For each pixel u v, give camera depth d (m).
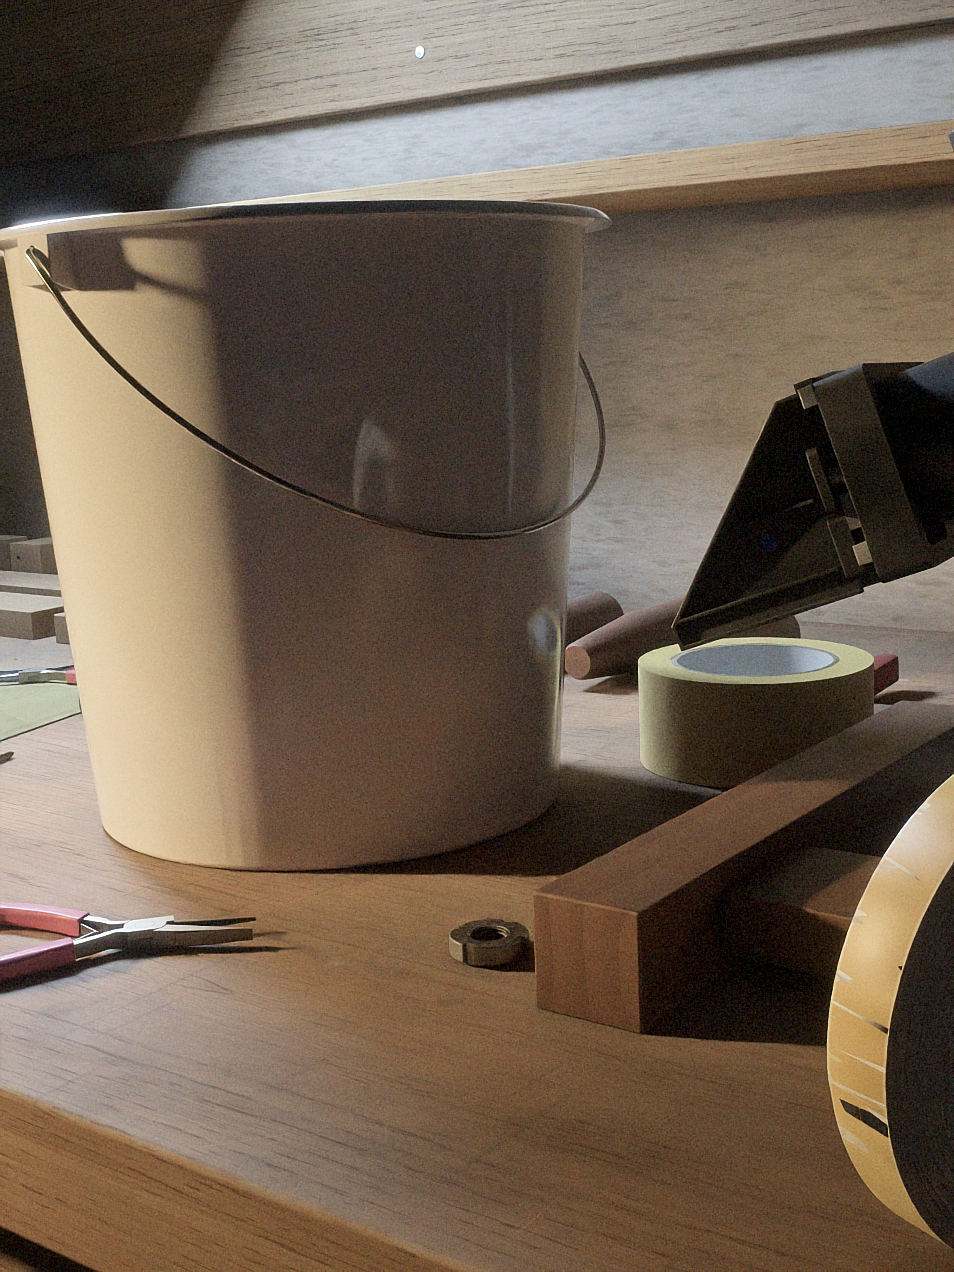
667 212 1.193
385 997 0.539
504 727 0.692
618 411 1.247
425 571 0.650
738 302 1.171
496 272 0.641
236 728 0.656
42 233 0.620
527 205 0.633
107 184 1.538
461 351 0.637
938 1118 0.341
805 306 1.141
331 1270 0.409
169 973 0.567
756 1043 0.492
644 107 1.189
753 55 1.132
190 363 0.620
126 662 0.672
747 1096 0.458
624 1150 0.431
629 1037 0.500
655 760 0.791
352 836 0.667
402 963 0.567
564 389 0.697
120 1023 0.526
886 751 0.663
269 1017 0.526
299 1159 0.434
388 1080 0.478
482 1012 0.523
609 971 0.504
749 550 0.598
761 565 0.597
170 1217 0.445
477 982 0.548
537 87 1.240
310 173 1.388
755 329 1.167
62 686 1.059
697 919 0.523
